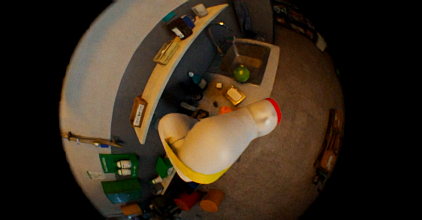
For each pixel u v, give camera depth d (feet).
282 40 3.195
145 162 2.177
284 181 2.371
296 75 2.888
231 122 0.353
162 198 3.681
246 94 1.824
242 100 1.847
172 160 0.475
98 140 0.835
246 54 2.362
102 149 0.928
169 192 4.489
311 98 2.246
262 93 1.635
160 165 2.319
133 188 1.500
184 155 0.340
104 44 0.391
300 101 2.756
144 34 0.850
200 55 2.070
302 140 2.409
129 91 1.201
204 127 0.315
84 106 0.474
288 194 1.766
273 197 2.321
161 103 1.908
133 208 1.716
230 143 0.275
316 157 1.383
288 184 2.119
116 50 0.647
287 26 2.288
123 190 1.158
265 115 0.440
